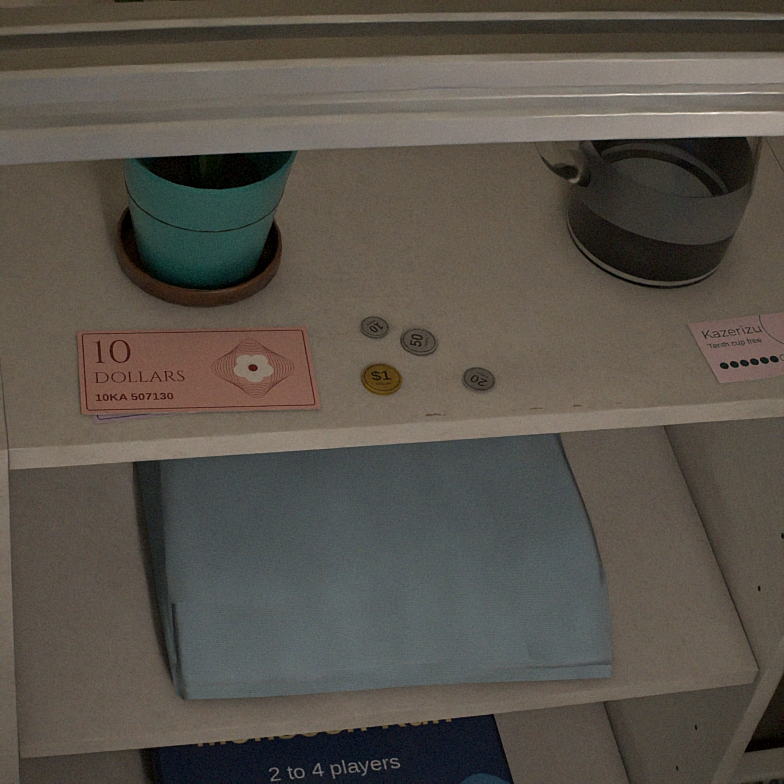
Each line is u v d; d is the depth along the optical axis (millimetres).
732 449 1485
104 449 1099
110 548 1448
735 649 1463
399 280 1225
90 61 463
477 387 1166
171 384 1132
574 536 1444
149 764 1689
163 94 471
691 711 1594
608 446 1595
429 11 497
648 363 1204
